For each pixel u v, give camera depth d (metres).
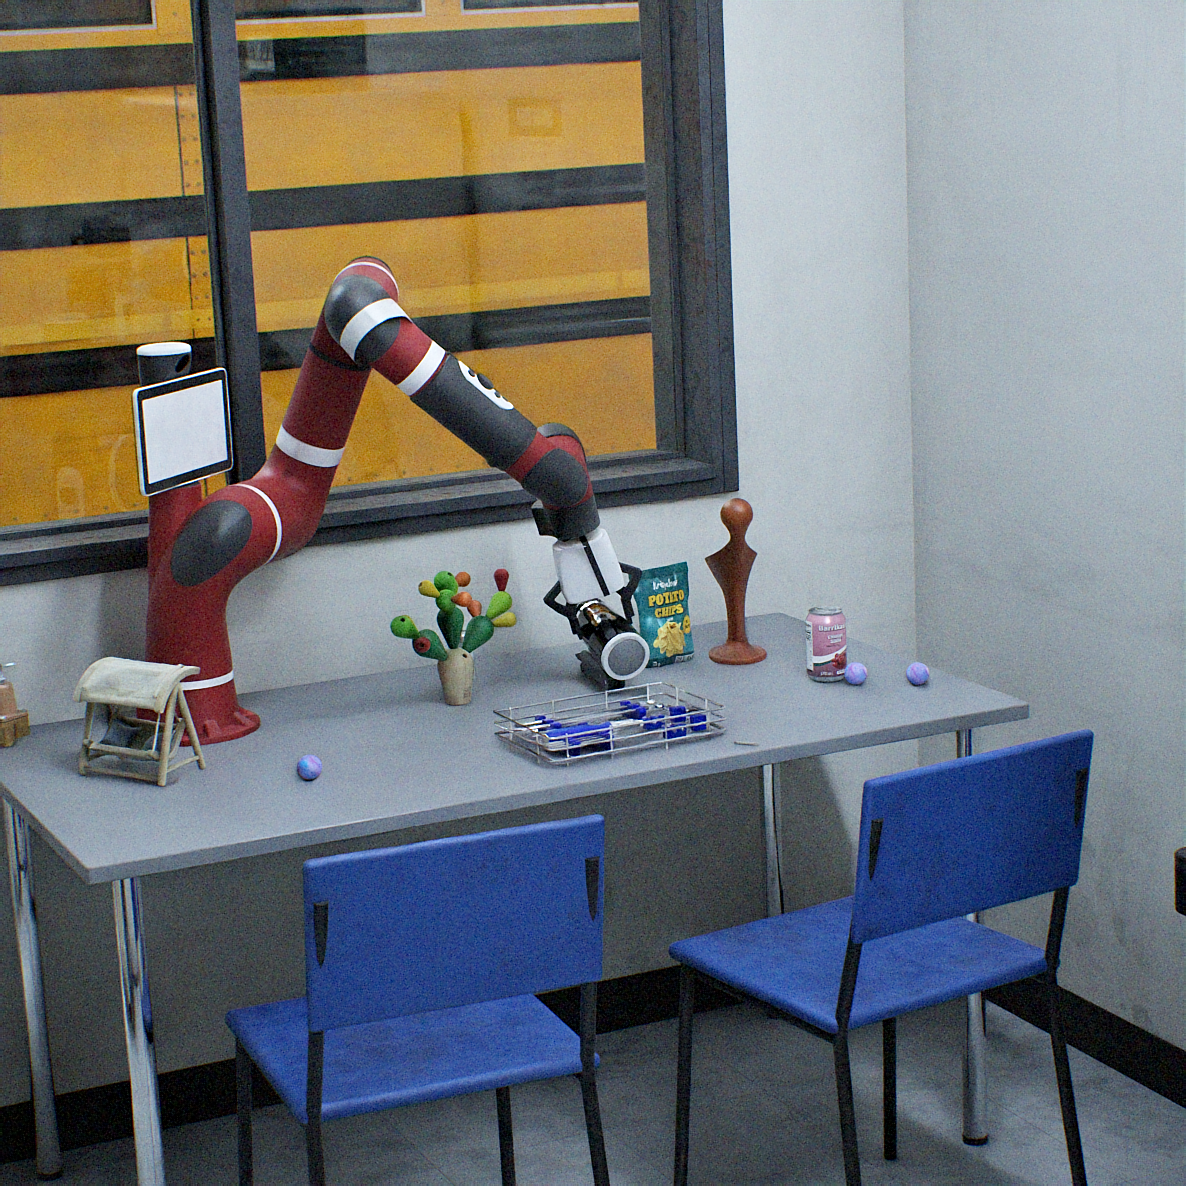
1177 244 4.192
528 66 6.926
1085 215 4.400
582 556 4.315
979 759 3.639
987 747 4.882
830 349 4.872
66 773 4.040
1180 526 4.279
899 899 3.636
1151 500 4.339
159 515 4.151
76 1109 4.499
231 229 4.406
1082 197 4.401
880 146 4.843
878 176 4.852
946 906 3.690
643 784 3.917
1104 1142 4.352
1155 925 4.483
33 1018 4.329
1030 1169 4.264
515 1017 3.744
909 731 4.101
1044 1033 4.819
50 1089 4.364
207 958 4.558
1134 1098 4.519
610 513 4.739
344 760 4.041
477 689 4.432
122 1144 4.521
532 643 4.717
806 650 4.385
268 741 4.169
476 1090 3.543
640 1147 4.414
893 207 4.877
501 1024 3.720
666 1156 4.375
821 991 3.789
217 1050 4.595
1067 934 4.725
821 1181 4.256
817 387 4.874
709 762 3.958
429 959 3.419
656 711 4.241
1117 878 4.565
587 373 7.154
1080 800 3.765
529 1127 4.514
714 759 3.962
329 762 4.034
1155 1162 4.269
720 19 4.650
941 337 4.842
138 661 4.037
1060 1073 3.902
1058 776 3.731
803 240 4.809
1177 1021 4.462
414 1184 4.313
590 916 3.487
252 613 4.485
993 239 4.651
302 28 6.657
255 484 4.207
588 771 3.923
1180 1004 4.448
